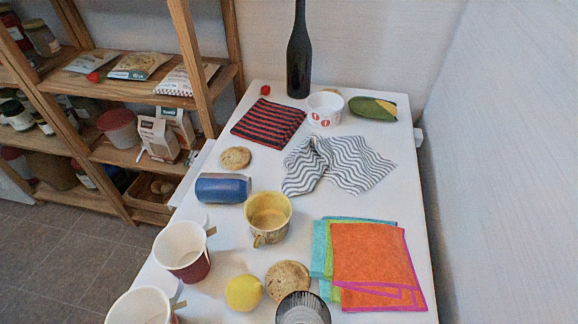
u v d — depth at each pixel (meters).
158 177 1.650
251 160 0.731
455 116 0.708
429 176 0.829
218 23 0.958
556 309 0.327
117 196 1.392
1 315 1.274
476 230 0.530
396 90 0.973
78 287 1.358
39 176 1.523
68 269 1.423
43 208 1.698
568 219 0.332
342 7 0.832
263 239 0.539
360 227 0.541
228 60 1.023
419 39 0.842
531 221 0.392
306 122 0.835
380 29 0.849
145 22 1.020
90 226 1.599
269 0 0.867
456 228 0.610
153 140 1.063
